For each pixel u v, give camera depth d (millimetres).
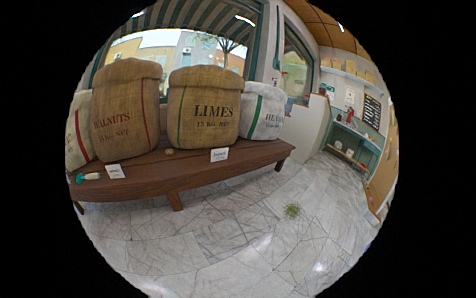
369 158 866
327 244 218
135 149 283
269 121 595
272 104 552
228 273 187
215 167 364
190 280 125
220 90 338
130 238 170
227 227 391
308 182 758
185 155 400
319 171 961
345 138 1554
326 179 815
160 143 456
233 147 541
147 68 194
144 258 128
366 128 892
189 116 350
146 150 332
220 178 429
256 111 566
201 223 387
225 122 430
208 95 332
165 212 383
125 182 192
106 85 91
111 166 164
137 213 305
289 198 587
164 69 6576
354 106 1097
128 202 326
